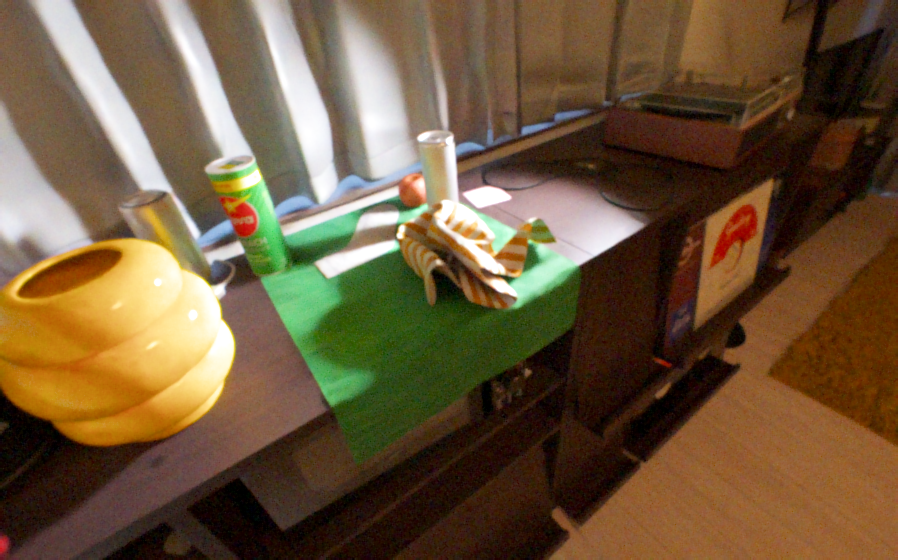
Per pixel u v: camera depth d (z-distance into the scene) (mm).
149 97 619
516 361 605
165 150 651
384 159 852
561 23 954
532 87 1020
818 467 1175
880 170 2364
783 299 1741
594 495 1142
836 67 1670
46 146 567
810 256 1961
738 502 1120
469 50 877
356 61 727
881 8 2182
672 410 1337
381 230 729
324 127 768
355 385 449
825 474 1158
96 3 541
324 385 457
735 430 1288
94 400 331
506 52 885
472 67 893
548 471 1019
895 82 2178
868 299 1672
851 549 1011
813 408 1324
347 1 675
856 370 1399
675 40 1239
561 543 1049
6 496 385
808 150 1041
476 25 832
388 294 583
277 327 547
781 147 878
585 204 749
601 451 1158
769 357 1503
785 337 1573
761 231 1091
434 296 544
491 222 725
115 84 570
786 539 1040
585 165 871
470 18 837
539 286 566
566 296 603
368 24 727
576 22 1017
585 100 1126
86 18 532
